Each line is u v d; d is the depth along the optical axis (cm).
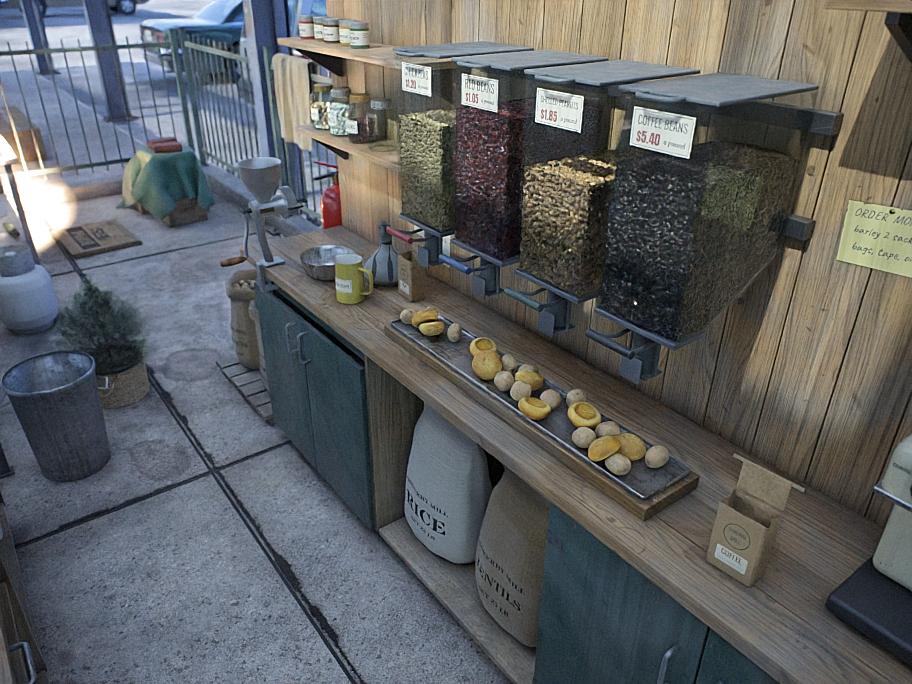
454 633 215.9
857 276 124.8
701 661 126.0
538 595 185.4
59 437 266.1
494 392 168.4
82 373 284.9
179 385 341.5
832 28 116.7
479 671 204.4
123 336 313.9
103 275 460.6
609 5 151.2
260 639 213.7
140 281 452.2
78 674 203.0
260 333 305.2
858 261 123.7
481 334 202.7
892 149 114.5
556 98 128.0
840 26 115.6
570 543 148.4
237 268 472.2
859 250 123.0
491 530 195.4
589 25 157.0
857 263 123.9
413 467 223.3
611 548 132.9
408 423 231.9
